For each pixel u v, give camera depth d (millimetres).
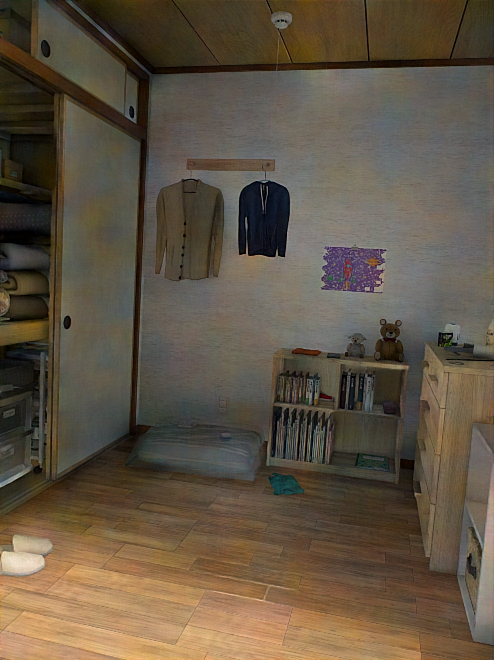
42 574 2016
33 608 1814
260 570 2135
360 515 2695
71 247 2869
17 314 2739
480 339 3254
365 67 3255
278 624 1809
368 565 2222
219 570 2118
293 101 3388
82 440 3143
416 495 2573
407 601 1984
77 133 2834
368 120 3294
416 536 2504
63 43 2651
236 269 3567
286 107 3401
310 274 3457
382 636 1778
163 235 3609
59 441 2910
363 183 3333
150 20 2890
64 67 2675
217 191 3486
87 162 2950
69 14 2661
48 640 1664
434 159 3227
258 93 3434
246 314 3578
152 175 3645
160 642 1686
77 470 3063
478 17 2645
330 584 2066
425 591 2056
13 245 2715
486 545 1744
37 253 2844
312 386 3260
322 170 3383
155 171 3638
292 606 1913
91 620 1771
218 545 2313
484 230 3197
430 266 3284
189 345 3689
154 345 3749
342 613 1889
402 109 3244
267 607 1898
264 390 3594
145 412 3809
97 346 3222
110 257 3286
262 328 3561
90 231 3039
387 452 3416
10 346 3633
